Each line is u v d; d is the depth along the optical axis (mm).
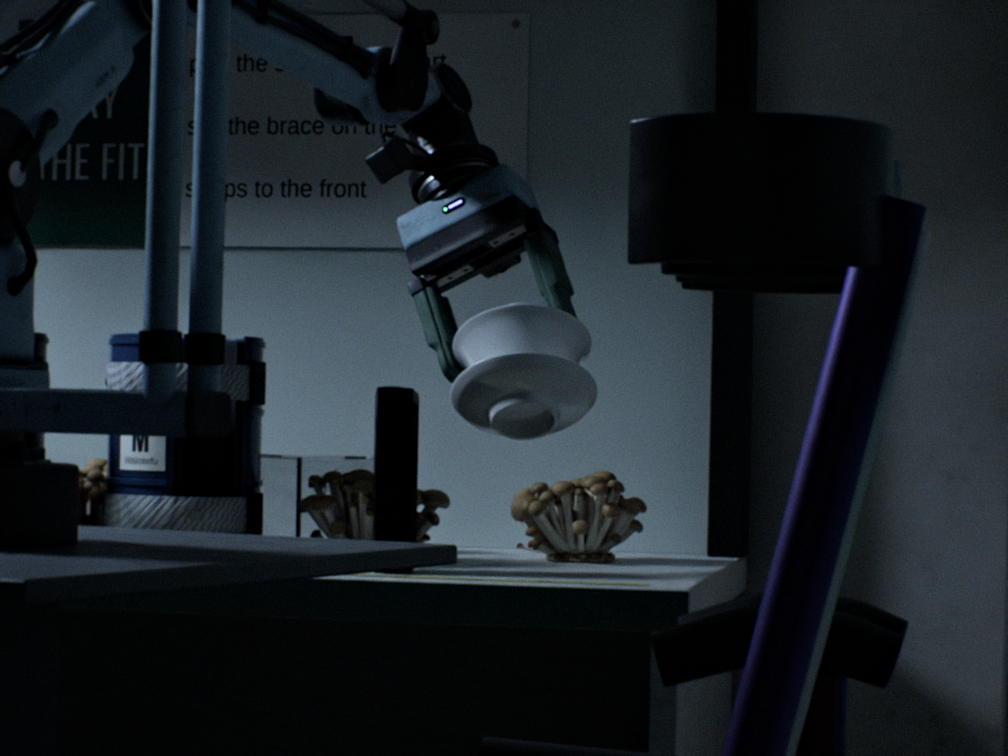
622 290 2100
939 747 2062
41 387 1424
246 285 2159
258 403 1847
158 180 1305
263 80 2156
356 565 1425
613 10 2106
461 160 1864
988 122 2065
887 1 2083
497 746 997
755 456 2095
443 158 1861
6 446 1415
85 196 2183
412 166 1842
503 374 1758
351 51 1769
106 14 1536
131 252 2179
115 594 1205
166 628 2162
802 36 2095
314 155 2147
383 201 2135
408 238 1864
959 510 2064
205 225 1344
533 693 2103
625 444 2097
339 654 2134
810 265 921
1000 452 2058
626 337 2099
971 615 2060
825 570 869
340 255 2145
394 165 1805
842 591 2080
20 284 1409
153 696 2163
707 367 2086
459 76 1931
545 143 2115
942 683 2063
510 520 2113
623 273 2100
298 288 2151
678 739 1704
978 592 2059
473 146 1869
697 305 2089
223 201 1351
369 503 1840
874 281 862
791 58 2096
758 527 2094
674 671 1319
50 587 1157
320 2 2153
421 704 2120
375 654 2128
